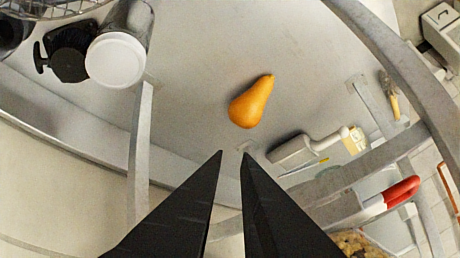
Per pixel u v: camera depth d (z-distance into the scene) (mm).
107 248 352
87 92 406
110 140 463
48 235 268
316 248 56
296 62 454
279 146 662
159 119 511
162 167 557
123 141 494
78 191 363
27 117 306
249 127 483
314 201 166
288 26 386
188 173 624
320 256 53
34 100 331
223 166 720
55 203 310
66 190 342
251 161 93
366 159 153
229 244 633
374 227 941
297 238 59
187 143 598
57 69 302
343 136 577
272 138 649
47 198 300
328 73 492
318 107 579
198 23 354
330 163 858
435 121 113
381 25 162
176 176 581
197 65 420
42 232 261
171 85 444
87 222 347
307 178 924
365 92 491
